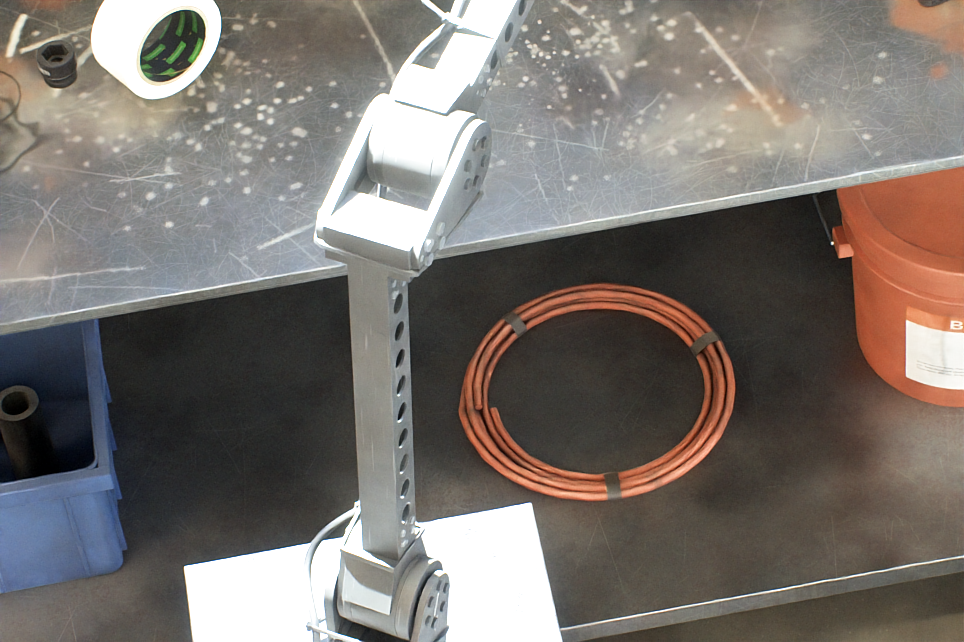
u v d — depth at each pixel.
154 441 3.349
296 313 3.460
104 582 3.225
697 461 3.256
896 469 3.248
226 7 2.793
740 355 3.370
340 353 3.415
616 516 3.233
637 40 2.724
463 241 2.576
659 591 3.164
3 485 3.070
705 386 3.335
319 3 2.787
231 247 2.591
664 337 3.396
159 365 3.423
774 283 3.438
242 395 3.384
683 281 3.450
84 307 2.557
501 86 2.698
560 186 2.610
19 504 3.079
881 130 2.627
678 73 2.692
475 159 2.094
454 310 3.446
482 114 2.676
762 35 2.716
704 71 2.691
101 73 2.746
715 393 3.325
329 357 3.412
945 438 3.271
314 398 3.374
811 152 2.615
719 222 3.507
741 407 3.320
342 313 3.455
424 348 3.411
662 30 2.730
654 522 3.224
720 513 3.226
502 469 3.266
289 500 3.280
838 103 2.653
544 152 2.639
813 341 3.376
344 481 3.292
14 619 3.201
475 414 3.319
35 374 3.353
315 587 2.495
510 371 3.379
